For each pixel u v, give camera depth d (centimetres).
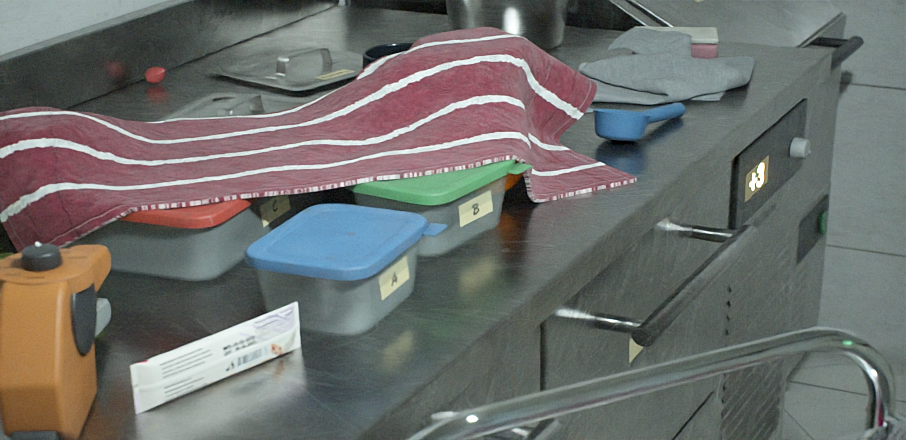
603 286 148.9
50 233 134.2
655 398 169.6
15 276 107.0
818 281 278.1
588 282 145.2
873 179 283.2
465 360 121.5
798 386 288.1
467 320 126.3
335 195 154.6
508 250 140.3
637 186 155.6
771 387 217.6
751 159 186.4
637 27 202.3
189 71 198.9
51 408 104.4
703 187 170.3
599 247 142.4
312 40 212.7
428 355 120.4
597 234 143.6
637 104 182.0
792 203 209.3
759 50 203.8
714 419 191.9
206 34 205.2
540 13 201.9
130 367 119.3
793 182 207.6
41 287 105.8
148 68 195.9
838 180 286.2
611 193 153.8
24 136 138.4
